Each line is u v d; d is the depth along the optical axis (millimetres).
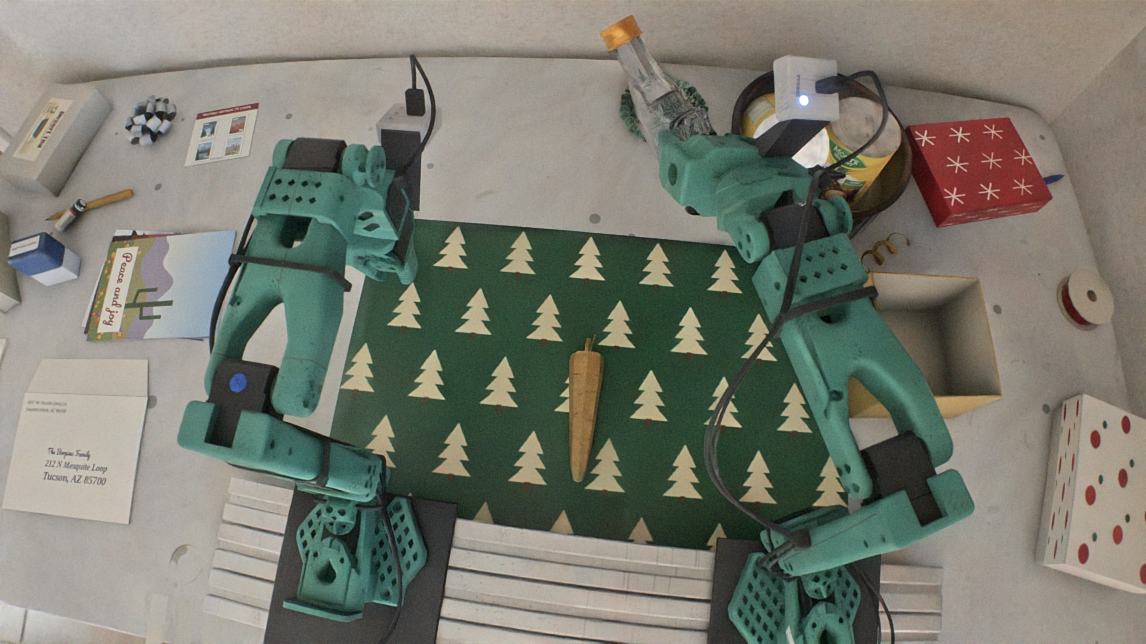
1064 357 600
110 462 549
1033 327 612
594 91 715
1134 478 499
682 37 717
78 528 527
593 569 490
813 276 303
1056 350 603
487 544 503
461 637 469
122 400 572
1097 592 509
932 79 735
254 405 282
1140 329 614
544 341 603
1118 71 629
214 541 529
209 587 514
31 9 626
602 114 702
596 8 681
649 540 537
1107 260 673
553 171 673
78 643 1118
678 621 481
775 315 317
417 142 393
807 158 567
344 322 609
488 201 659
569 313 613
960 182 604
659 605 480
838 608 419
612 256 636
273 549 490
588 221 651
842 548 305
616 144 687
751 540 493
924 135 625
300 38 725
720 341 604
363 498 415
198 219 653
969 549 530
